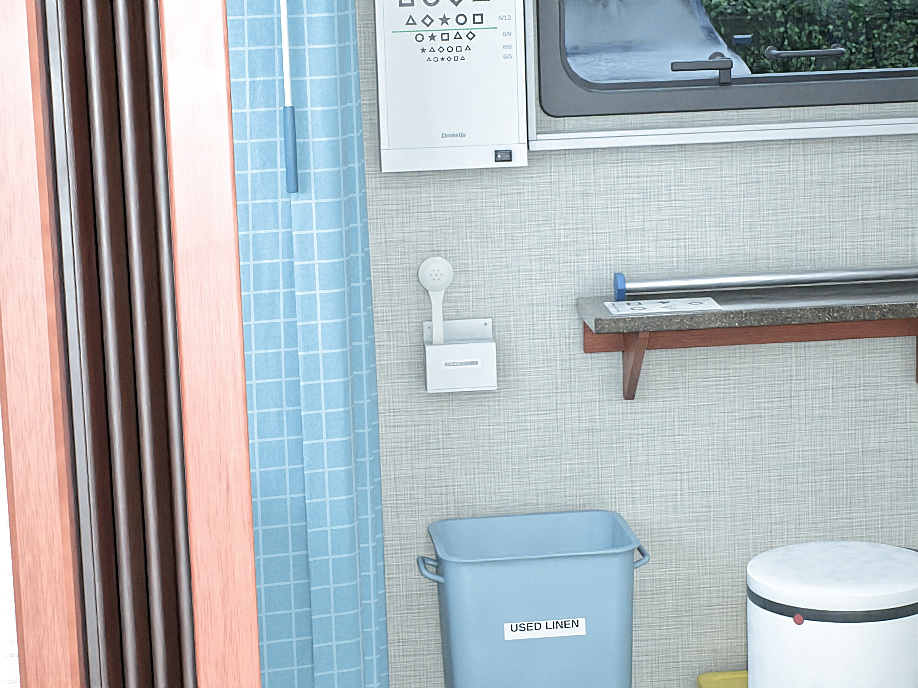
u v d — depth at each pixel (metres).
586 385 4.282
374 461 4.078
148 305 1.267
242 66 3.850
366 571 4.057
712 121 4.216
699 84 4.231
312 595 3.983
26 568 1.200
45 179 1.168
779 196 4.254
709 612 4.387
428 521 4.300
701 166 4.229
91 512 1.253
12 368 1.180
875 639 3.660
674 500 4.340
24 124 1.158
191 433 1.241
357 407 4.002
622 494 4.328
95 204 1.225
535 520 4.288
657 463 4.324
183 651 1.273
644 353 4.141
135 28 1.259
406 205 4.188
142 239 1.248
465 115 4.118
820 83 4.216
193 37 1.203
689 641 4.394
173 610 1.346
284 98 3.876
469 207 4.200
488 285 4.230
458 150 4.124
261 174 3.889
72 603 1.209
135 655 1.271
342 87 3.870
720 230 4.254
